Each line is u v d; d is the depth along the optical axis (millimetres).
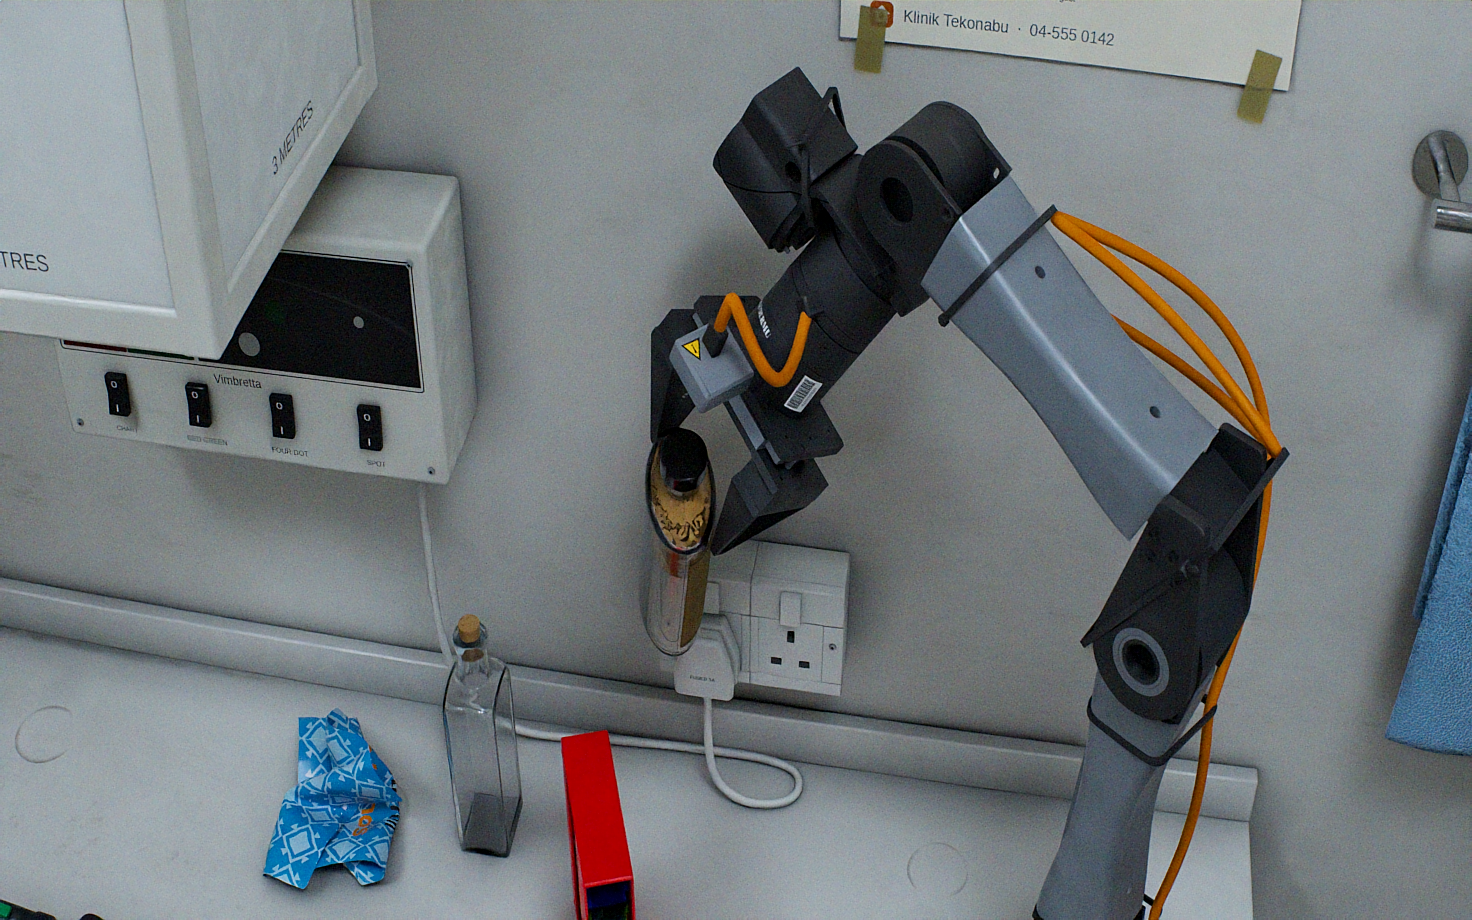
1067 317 947
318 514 1421
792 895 1352
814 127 1011
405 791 1421
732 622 1340
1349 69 1076
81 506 1467
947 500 1305
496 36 1171
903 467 1296
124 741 1450
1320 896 1451
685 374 1004
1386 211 1121
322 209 1196
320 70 1028
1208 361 949
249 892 1344
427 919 1331
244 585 1478
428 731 1467
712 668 1327
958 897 1350
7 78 850
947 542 1325
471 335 1292
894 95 1145
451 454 1266
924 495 1306
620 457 1337
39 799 1402
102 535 1480
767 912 1341
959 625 1364
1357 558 1267
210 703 1484
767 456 1057
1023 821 1403
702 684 1337
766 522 1126
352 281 1185
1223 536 898
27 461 1452
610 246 1242
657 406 1128
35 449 1442
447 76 1193
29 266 910
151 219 881
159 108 841
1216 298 1179
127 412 1272
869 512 1323
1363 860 1422
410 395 1228
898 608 1366
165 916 1324
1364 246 1137
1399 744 1351
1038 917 1128
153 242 888
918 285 981
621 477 1346
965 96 1136
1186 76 1097
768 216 1035
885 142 955
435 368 1214
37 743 1446
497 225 1249
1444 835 1393
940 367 1246
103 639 1524
